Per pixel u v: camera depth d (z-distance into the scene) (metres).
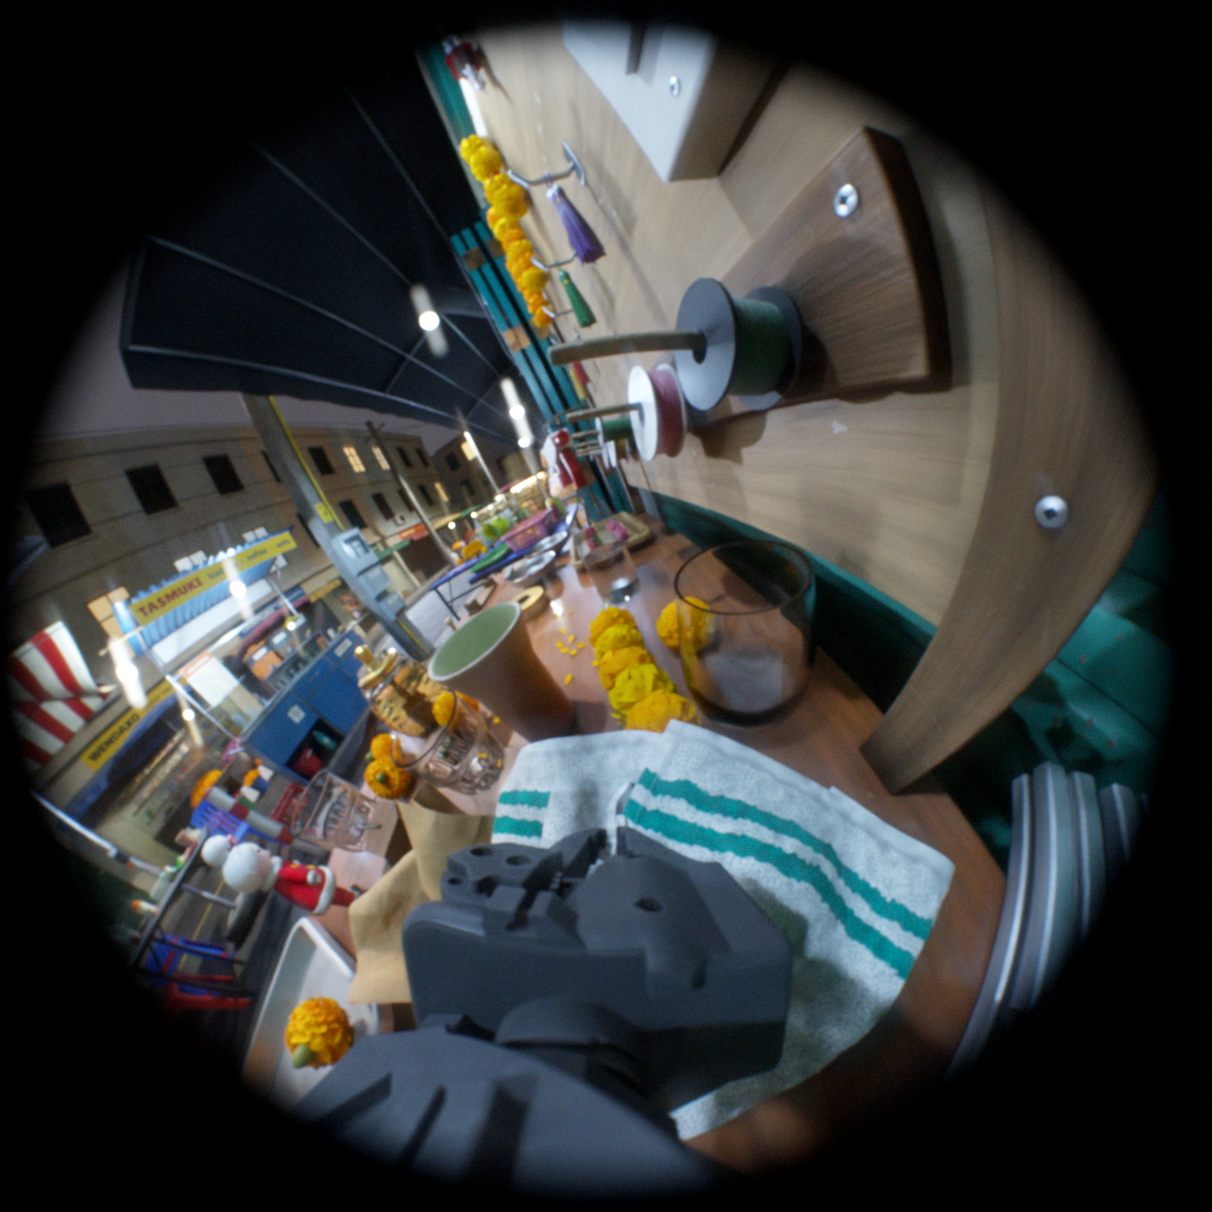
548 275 0.247
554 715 0.201
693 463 0.233
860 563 0.086
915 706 0.057
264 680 1.177
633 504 0.731
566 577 0.550
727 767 0.102
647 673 0.181
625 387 0.296
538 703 0.187
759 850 0.066
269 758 0.820
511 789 0.131
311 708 1.272
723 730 0.160
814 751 0.115
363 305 0.553
